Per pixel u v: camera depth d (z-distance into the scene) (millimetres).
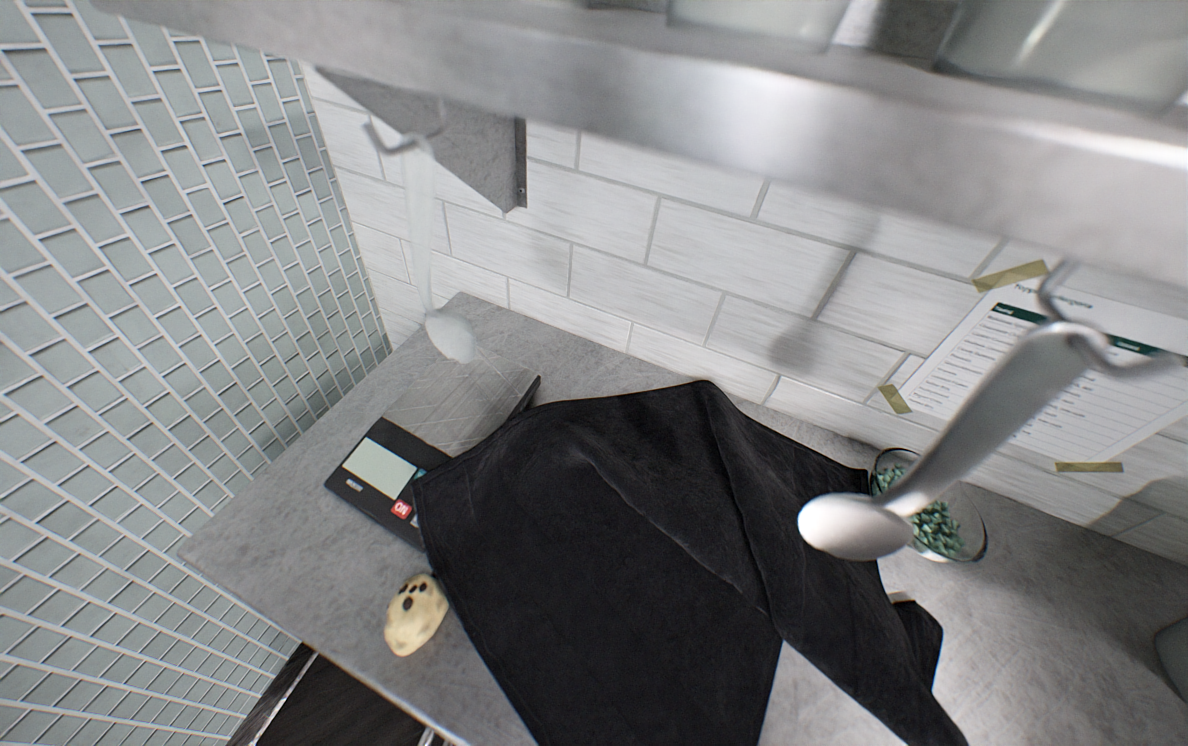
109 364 392
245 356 518
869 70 142
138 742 528
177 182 403
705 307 456
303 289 571
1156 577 396
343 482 358
